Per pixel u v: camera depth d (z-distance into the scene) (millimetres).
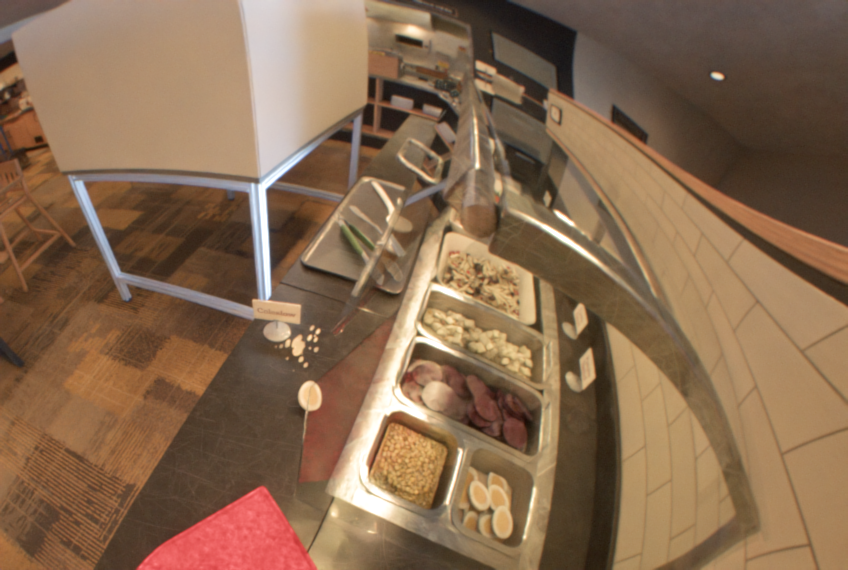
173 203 2549
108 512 1516
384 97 2382
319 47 750
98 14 415
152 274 2151
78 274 2265
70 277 2263
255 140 835
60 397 1808
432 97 2099
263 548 521
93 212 1486
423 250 773
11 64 2631
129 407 1731
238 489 567
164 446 1624
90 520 1507
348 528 524
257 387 642
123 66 675
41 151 4154
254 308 643
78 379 1845
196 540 535
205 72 659
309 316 702
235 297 1979
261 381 646
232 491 566
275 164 984
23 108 3667
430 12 881
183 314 1960
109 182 2940
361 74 1139
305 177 2583
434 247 777
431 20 1879
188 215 2434
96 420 1721
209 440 607
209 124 833
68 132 1004
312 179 2560
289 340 679
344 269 752
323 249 788
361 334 673
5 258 2013
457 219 925
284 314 638
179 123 861
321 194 2083
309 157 2783
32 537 1495
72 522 1510
